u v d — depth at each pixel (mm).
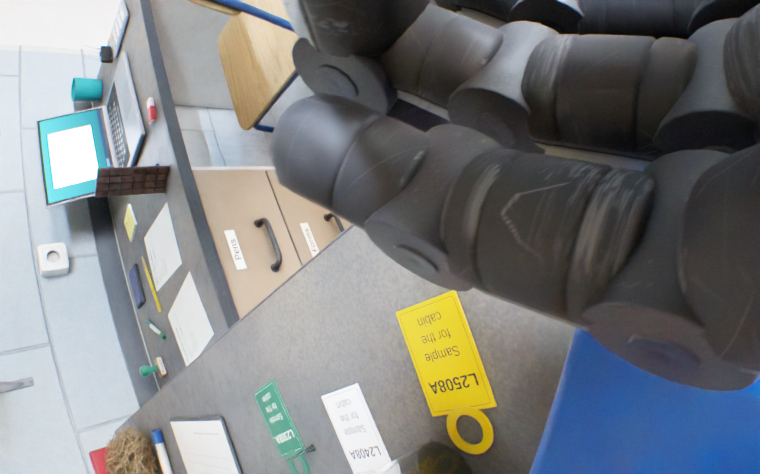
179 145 902
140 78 1010
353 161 72
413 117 102
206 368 511
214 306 825
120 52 1128
